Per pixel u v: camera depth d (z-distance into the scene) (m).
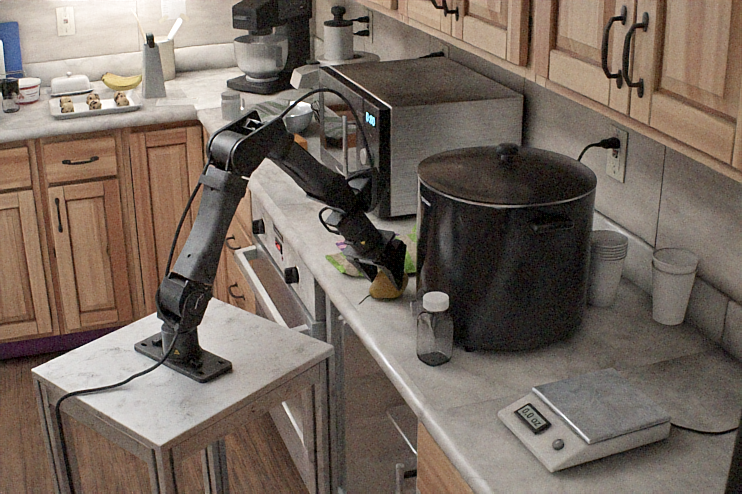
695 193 1.868
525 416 1.567
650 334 1.887
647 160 2.011
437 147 2.410
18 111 3.489
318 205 2.553
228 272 3.369
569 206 1.728
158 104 3.520
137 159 3.457
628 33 1.415
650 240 2.040
